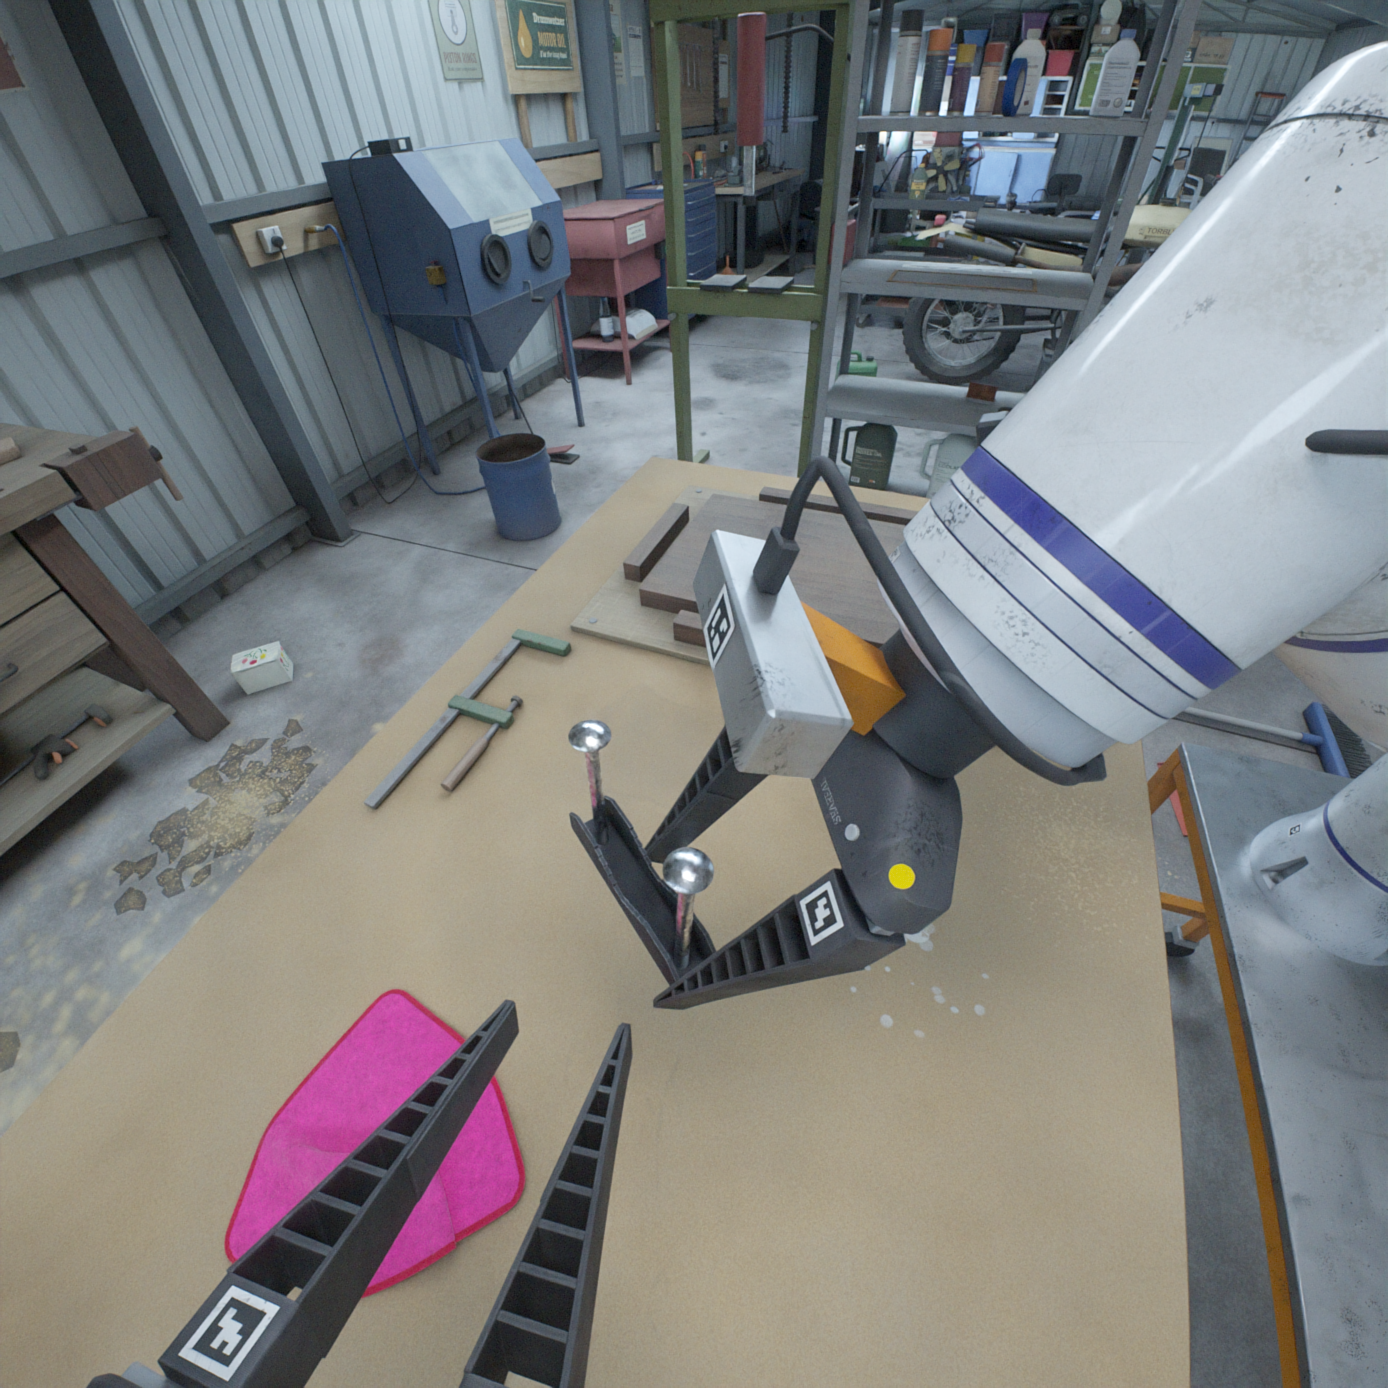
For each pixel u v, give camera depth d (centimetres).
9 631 131.5
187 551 225.1
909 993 51.7
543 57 305.2
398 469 306.5
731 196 436.8
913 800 19.5
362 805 68.7
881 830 19.7
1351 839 63.3
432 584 238.9
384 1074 49.0
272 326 231.2
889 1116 45.4
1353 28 607.5
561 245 275.6
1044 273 187.7
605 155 371.3
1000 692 16.2
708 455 303.9
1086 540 14.0
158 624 220.3
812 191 701.0
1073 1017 49.4
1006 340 326.6
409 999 53.2
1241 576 12.9
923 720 19.5
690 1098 47.1
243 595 241.7
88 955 137.3
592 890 60.1
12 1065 120.0
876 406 215.5
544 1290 15.5
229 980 55.1
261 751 181.0
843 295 532.8
